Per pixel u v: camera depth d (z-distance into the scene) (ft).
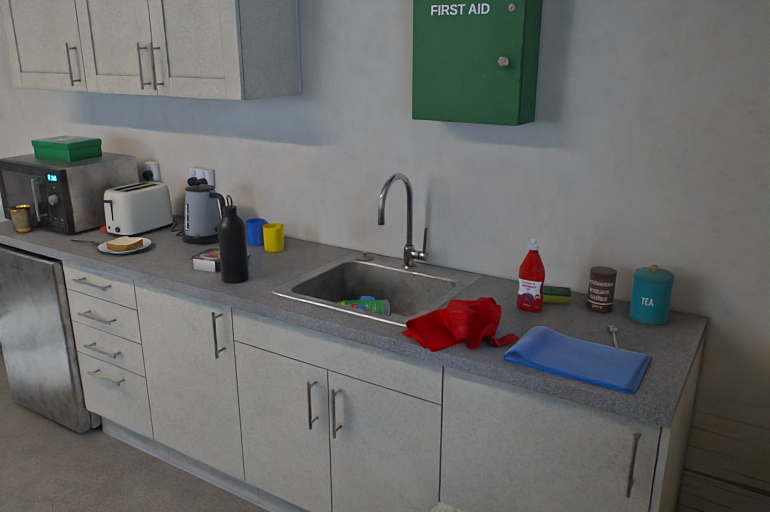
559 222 6.935
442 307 6.650
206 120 9.335
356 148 8.078
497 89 6.400
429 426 6.163
